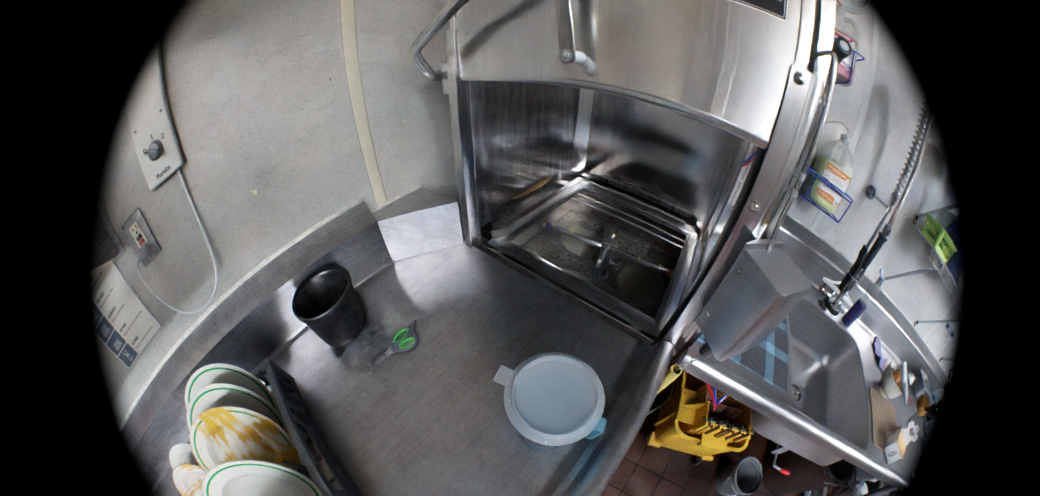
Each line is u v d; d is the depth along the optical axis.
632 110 0.805
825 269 0.619
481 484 0.341
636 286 0.919
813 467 0.458
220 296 0.326
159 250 0.147
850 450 0.180
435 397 0.452
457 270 0.701
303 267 0.480
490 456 0.379
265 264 0.421
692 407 0.832
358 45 0.363
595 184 1.043
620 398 0.458
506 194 0.816
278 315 0.448
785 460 0.665
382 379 0.465
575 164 1.075
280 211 0.418
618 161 0.971
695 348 0.534
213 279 0.300
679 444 0.864
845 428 0.326
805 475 0.485
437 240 0.733
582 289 0.664
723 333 0.309
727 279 0.302
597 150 1.000
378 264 0.675
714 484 0.832
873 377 0.322
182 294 0.222
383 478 0.322
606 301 0.636
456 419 0.425
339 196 0.542
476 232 0.760
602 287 0.912
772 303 0.222
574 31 0.266
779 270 0.239
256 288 0.396
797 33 0.089
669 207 0.937
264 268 0.418
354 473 0.316
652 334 0.570
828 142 0.435
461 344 0.542
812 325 0.642
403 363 0.498
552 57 0.314
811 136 0.158
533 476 0.356
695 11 0.159
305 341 0.500
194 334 0.254
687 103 0.246
